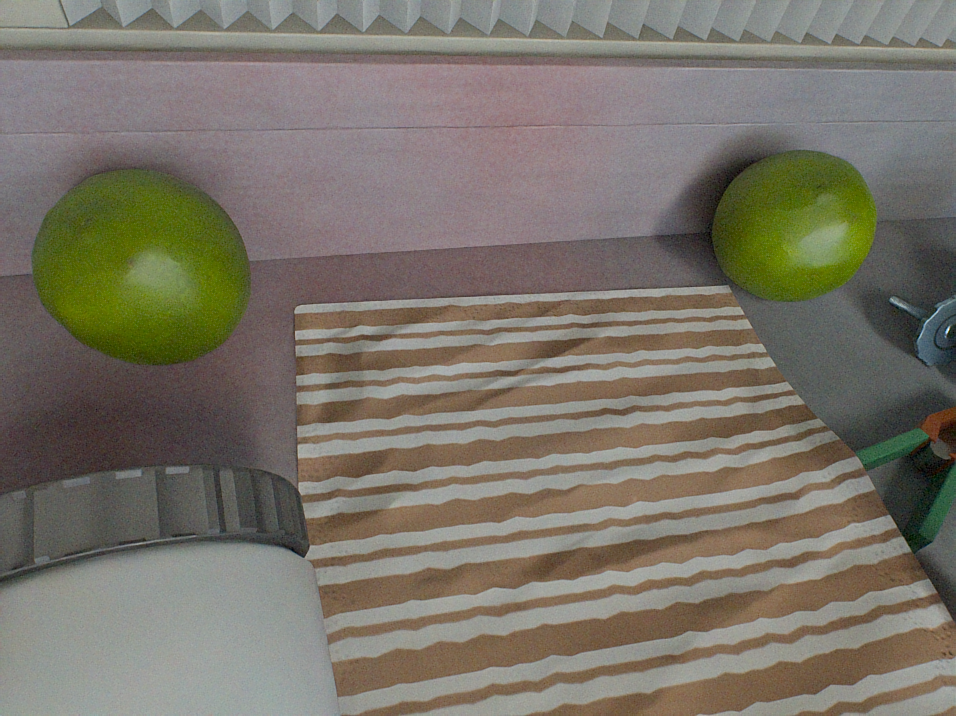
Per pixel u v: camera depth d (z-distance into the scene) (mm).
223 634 120
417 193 292
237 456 237
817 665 216
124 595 115
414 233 310
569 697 200
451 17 255
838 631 222
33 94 220
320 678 137
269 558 136
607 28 281
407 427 253
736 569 234
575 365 285
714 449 266
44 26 219
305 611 141
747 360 301
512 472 247
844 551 237
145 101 231
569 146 292
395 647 202
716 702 205
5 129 227
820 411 289
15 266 271
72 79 219
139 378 252
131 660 111
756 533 244
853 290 346
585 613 217
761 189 285
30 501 120
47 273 206
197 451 236
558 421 265
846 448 258
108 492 123
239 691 117
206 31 233
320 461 239
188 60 225
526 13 260
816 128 319
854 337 323
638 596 223
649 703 202
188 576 121
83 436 233
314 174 271
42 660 108
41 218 257
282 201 278
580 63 263
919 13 309
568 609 217
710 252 350
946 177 373
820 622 224
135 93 228
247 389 255
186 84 230
